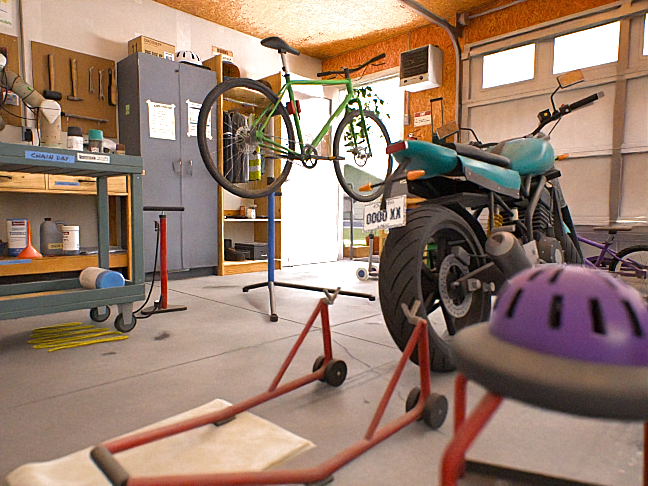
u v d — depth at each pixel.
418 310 1.460
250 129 2.692
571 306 0.575
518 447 1.135
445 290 1.591
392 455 1.089
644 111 3.277
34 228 3.465
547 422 1.273
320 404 1.372
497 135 4.022
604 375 0.524
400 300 1.461
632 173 3.338
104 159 2.012
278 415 1.297
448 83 4.344
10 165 1.822
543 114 2.464
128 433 1.183
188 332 2.185
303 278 4.011
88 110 3.675
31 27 3.398
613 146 3.376
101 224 2.399
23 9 3.359
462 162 1.690
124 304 2.150
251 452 1.086
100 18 3.729
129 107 3.687
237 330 2.225
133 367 1.693
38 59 3.415
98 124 3.726
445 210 1.675
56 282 2.273
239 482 0.876
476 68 4.136
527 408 1.361
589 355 0.554
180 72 3.788
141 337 2.096
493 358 0.589
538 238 2.138
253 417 1.261
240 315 2.550
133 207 2.120
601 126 3.464
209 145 4.015
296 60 5.236
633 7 3.228
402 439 1.166
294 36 4.783
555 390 0.522
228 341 2.035
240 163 4.232
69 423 1.249
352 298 3.082
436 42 4.419
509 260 1.605
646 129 3.272
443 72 4.377
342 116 5.466
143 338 2.079
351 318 2.494
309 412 1.317
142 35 3.644
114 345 1.970
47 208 3.519
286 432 1.179
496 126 4.025
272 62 4.991
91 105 3.684
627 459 1.090
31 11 3.394
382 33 4.690
